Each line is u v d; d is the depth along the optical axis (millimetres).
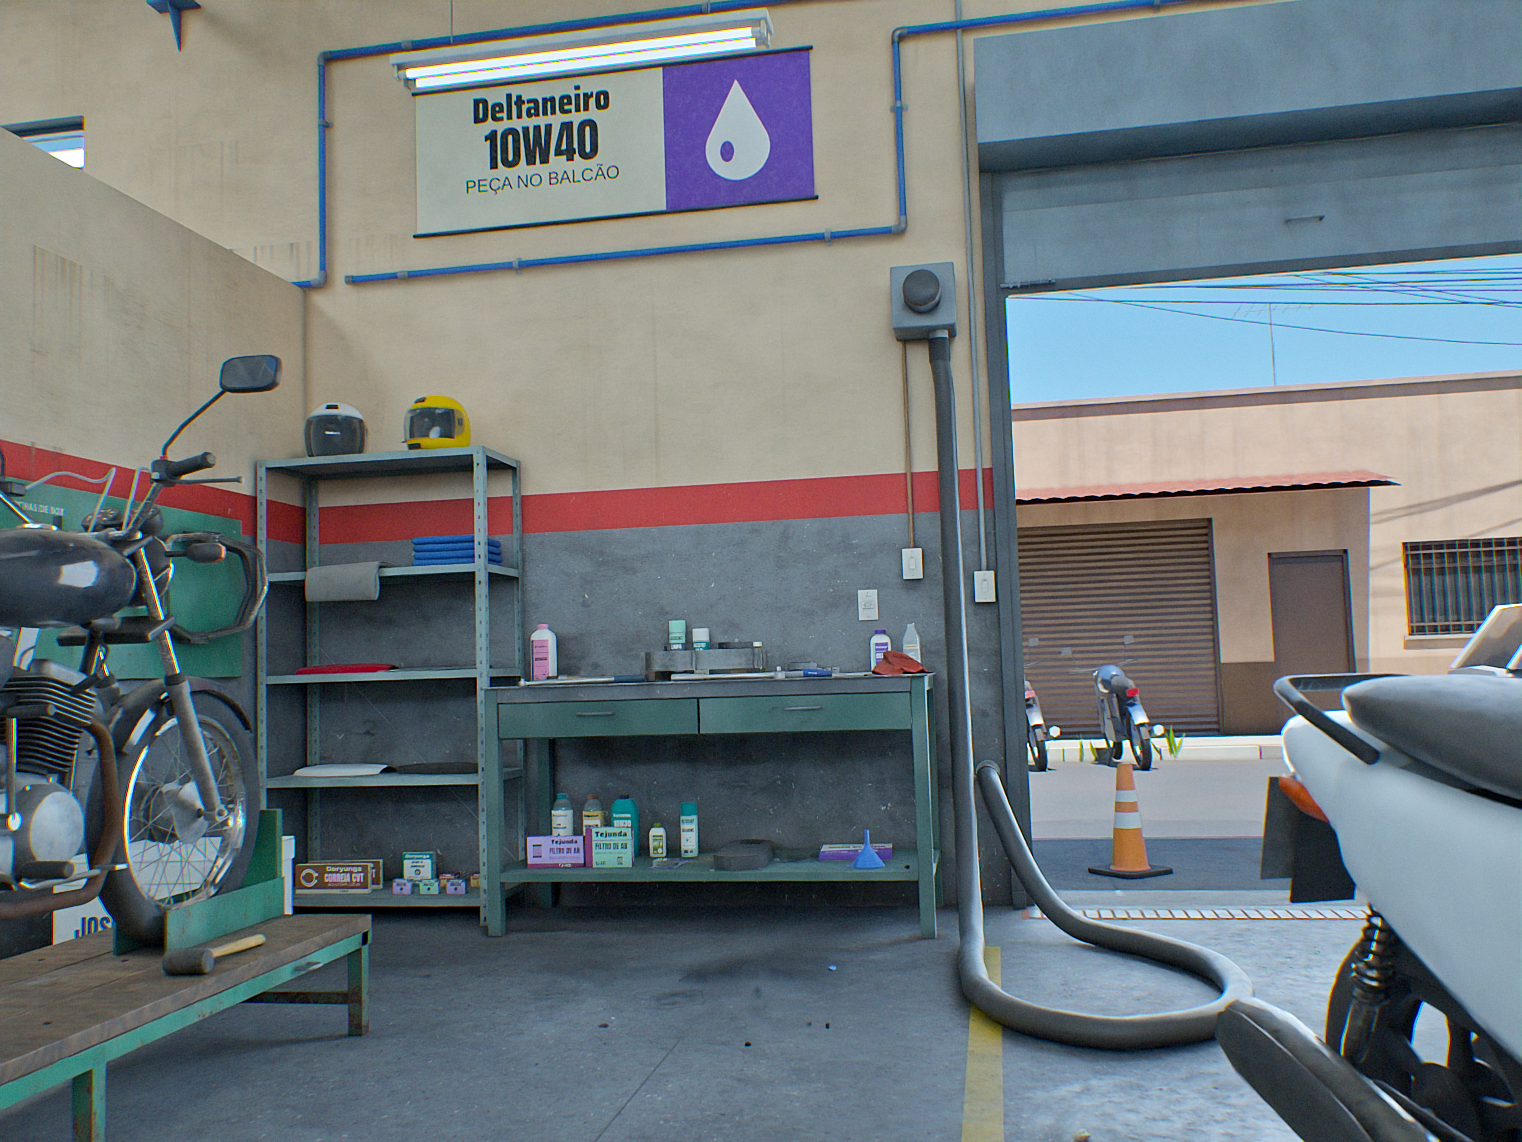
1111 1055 2941
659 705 4477
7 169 3826
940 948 4104
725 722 4431
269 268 5527
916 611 4925
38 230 3941
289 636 5240
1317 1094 1578
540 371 5271
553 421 5245
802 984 3695
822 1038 3150
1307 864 1983
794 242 5116
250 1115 2722
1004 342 4875
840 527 5001
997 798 4424
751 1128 2548
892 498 4973
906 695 4326
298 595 5323
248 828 3344
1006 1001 3178
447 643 5260
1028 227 4896
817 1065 2938
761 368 5103
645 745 5080
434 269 5345
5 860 2392
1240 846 6070
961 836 4319
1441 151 4685
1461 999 1461
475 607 5249
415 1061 3070
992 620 4871
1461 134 4679
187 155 5639
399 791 5251
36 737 2587
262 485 5019
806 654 4990
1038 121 4616
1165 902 4749
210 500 4750
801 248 5109
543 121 5339
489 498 5271
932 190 5030
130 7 5744
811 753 4959
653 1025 3316
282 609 5198
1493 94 4382
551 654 5043
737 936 4391
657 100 5255
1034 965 3834
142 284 4420
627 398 5195
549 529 5215
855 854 4575
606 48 4032
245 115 5601
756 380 5104
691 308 5173
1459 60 4372
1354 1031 1681
